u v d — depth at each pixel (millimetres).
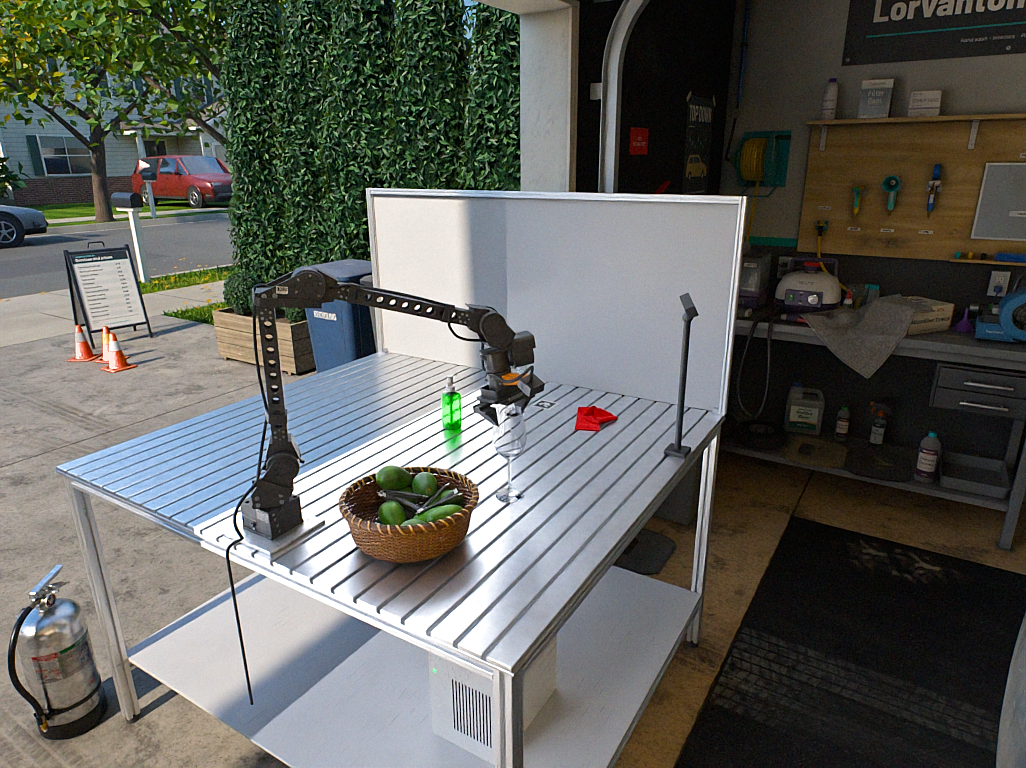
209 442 1945
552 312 2354
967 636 2410
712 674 2251
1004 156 2995
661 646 2051
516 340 1492
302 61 7085
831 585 2701
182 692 1893
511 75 5771
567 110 2192
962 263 3203
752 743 1981
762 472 3674
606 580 2373
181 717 2098
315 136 6862
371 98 6602
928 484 3101
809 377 3729
